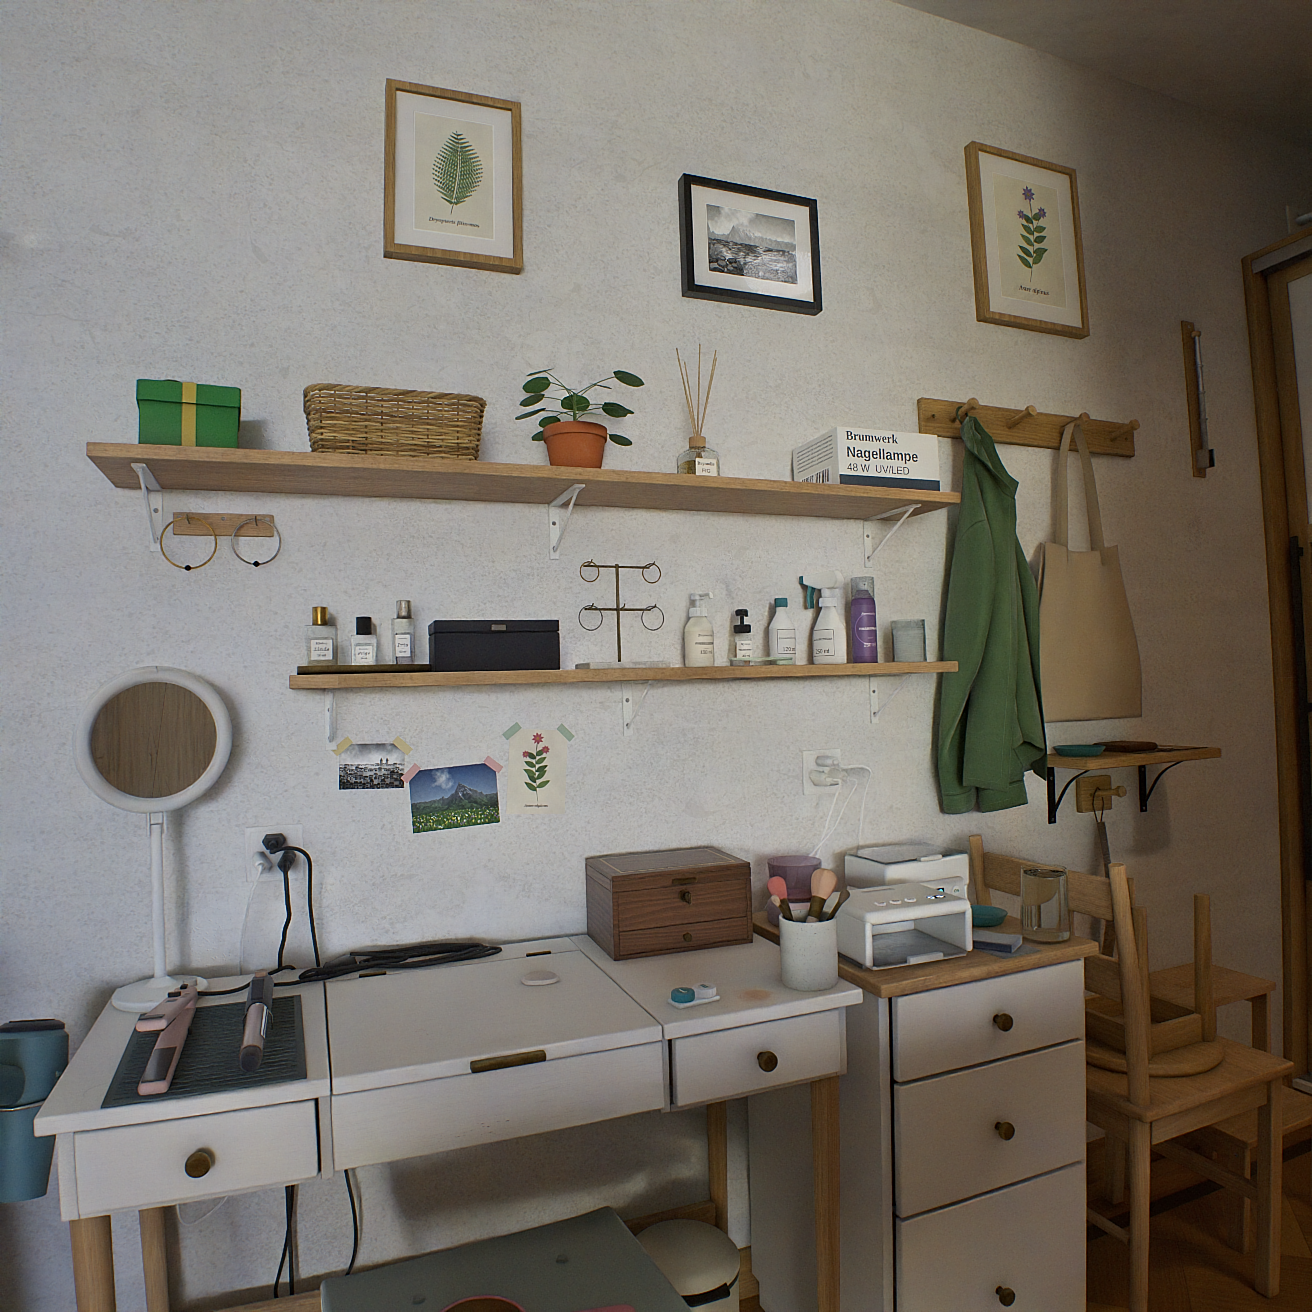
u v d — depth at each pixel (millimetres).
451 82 1577
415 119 1530
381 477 1361
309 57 1488
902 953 1353
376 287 1513
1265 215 2398
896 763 1846
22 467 1308
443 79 1572
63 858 1304
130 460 1202
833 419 1832
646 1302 1003
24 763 1291
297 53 1481
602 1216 1182
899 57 1950
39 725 1301
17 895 1278
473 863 1526
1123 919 1438
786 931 1245
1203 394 2204
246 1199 1367
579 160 1659
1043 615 1931
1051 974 1359
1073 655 1954
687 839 1670
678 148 1736
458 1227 1482
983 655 1764
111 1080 967
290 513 1447
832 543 1816
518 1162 1525
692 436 1601
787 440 1790
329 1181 1413
